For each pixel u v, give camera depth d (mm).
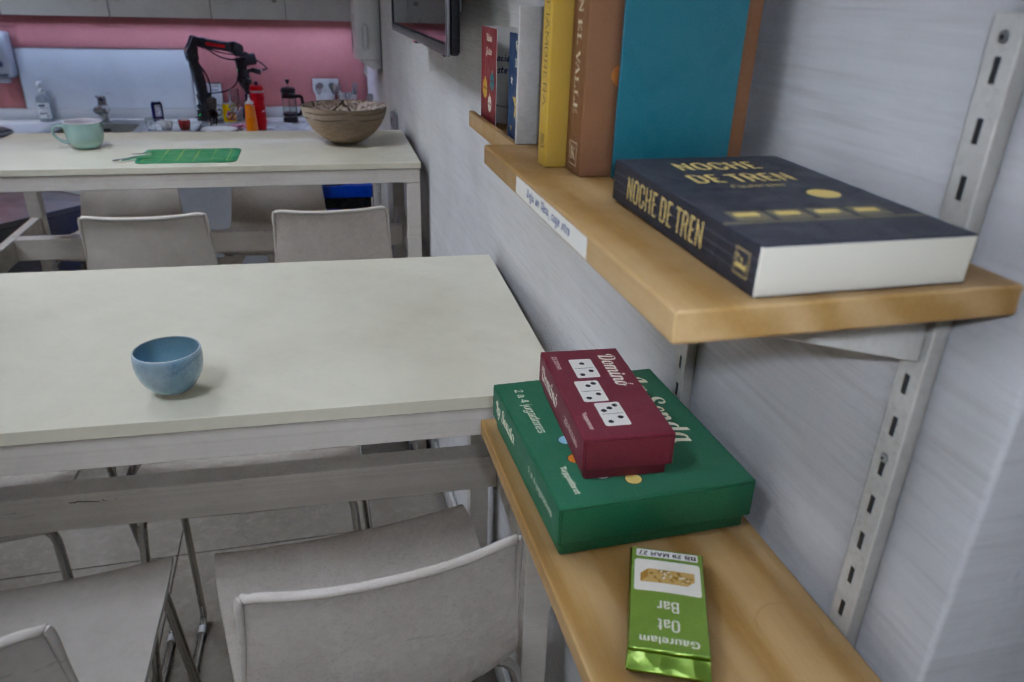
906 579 523
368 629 924
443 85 2111
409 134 2910
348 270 1524
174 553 2384
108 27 4207
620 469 660
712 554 651
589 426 655
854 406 561
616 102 582
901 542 525
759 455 692
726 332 366
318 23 4459
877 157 517
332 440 1056
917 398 486
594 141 591
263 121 4194
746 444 712
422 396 1066
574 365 761
